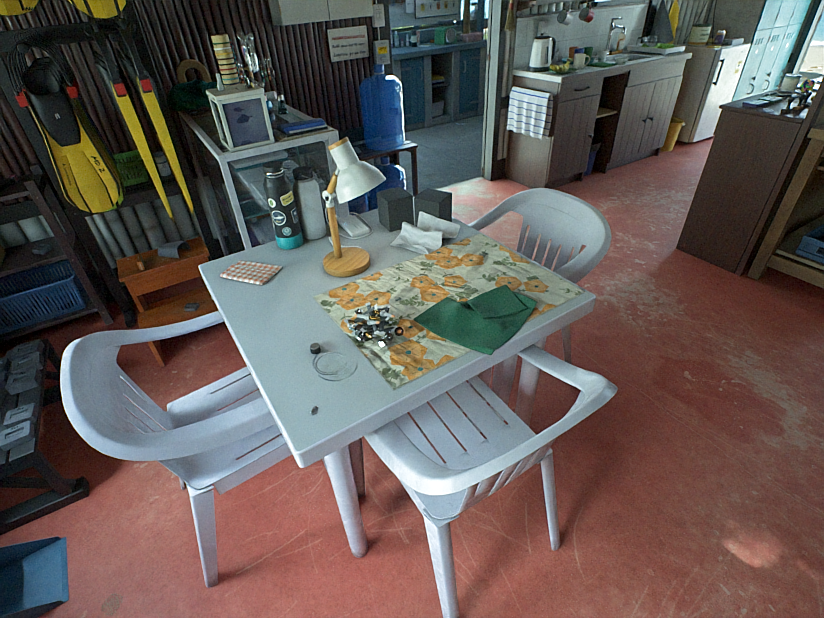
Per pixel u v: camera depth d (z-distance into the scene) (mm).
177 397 1998
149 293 2720
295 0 2276
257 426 1065
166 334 1315
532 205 1751
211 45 2410
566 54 3552
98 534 1499
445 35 4945
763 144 2171
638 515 1442
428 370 1031
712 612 1209
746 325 2152
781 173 2145
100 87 2198
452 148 4636
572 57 3466
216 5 2274
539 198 1728
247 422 1051
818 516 1396
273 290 1346
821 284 2205
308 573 1363
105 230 2529
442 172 4084
